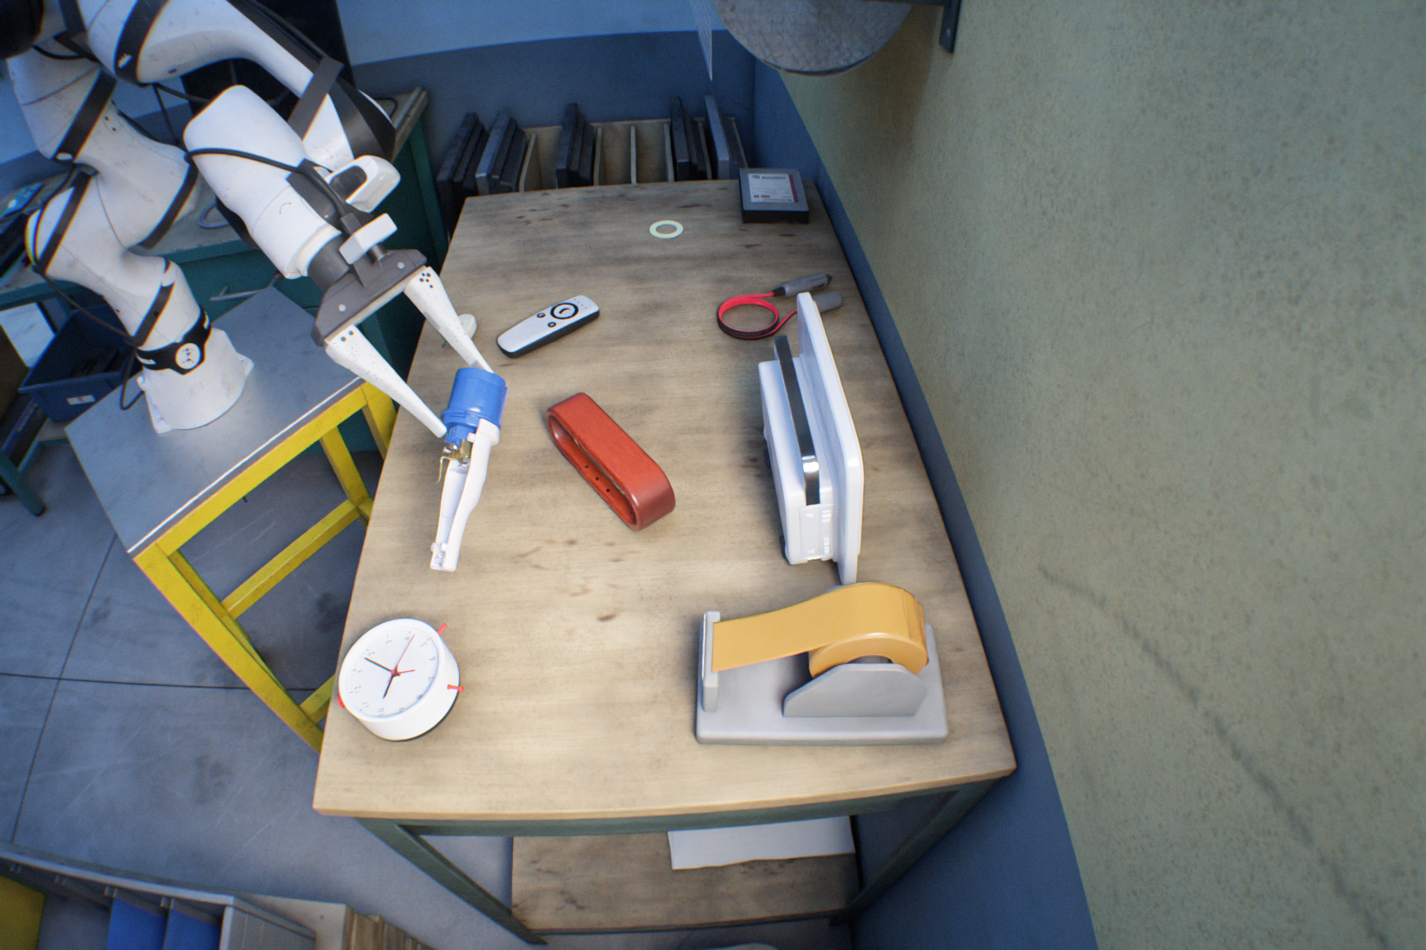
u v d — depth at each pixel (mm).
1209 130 308
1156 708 395
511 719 619
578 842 1177
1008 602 612
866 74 883
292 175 532
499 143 1644
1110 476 447
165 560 890
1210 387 340
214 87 1467
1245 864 299
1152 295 384
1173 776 373
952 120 641
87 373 1939
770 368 730
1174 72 325
